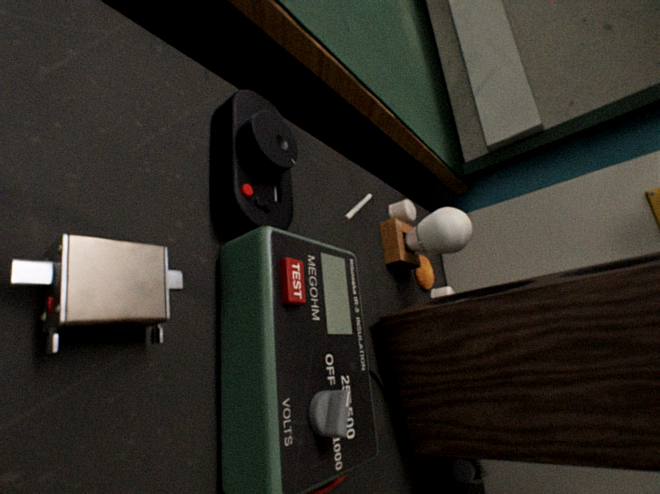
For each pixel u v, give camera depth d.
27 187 0.181
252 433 0.206
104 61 0.231
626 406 0.265
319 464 0.217
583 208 0.513
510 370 0.312
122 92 0.235
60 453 0.164
